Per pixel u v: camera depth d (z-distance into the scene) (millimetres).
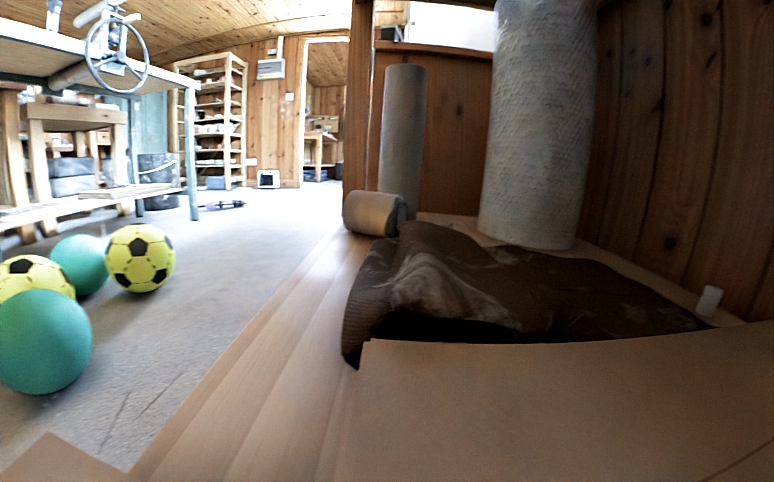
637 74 339
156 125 2931
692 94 235
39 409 208
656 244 327
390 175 507
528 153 384
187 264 812
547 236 401
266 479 76
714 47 179
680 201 279
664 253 309
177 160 1707
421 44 651
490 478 53
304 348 157
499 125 425
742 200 177
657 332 148
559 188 376
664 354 90
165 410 295
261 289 703
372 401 81
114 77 906
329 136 4554
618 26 357
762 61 118
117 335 418
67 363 246
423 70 454
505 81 395
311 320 188
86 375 302
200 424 93
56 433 192
